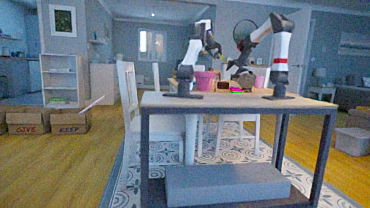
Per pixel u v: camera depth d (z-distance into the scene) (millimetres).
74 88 3435
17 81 4329
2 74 4123
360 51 4686
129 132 1258
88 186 1362
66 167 1589
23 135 2201
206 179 979
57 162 1659
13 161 1643
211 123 2997
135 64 6625
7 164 1593
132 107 1469
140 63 6649
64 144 2017
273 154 1372
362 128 2400
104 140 2167
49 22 3434
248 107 807
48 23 3434
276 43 984
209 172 1045
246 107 805
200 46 1020
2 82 4017
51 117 2186
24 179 1407
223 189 937
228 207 926
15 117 2160
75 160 1706
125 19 6281
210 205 934
